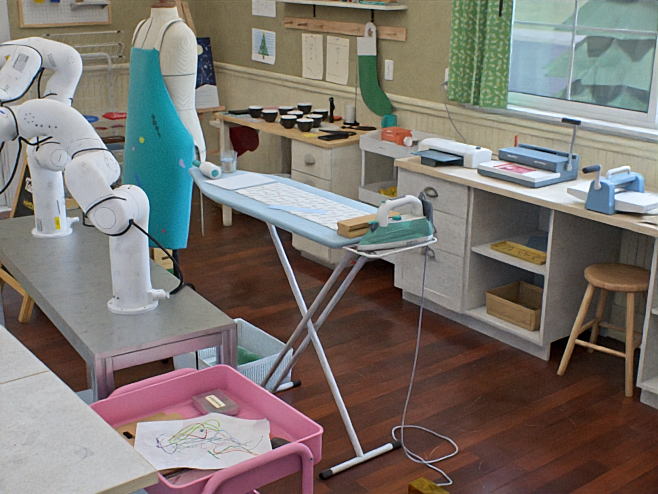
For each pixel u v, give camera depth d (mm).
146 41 3676
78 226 2940
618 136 4039
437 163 4353
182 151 3716
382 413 3533
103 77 6433
